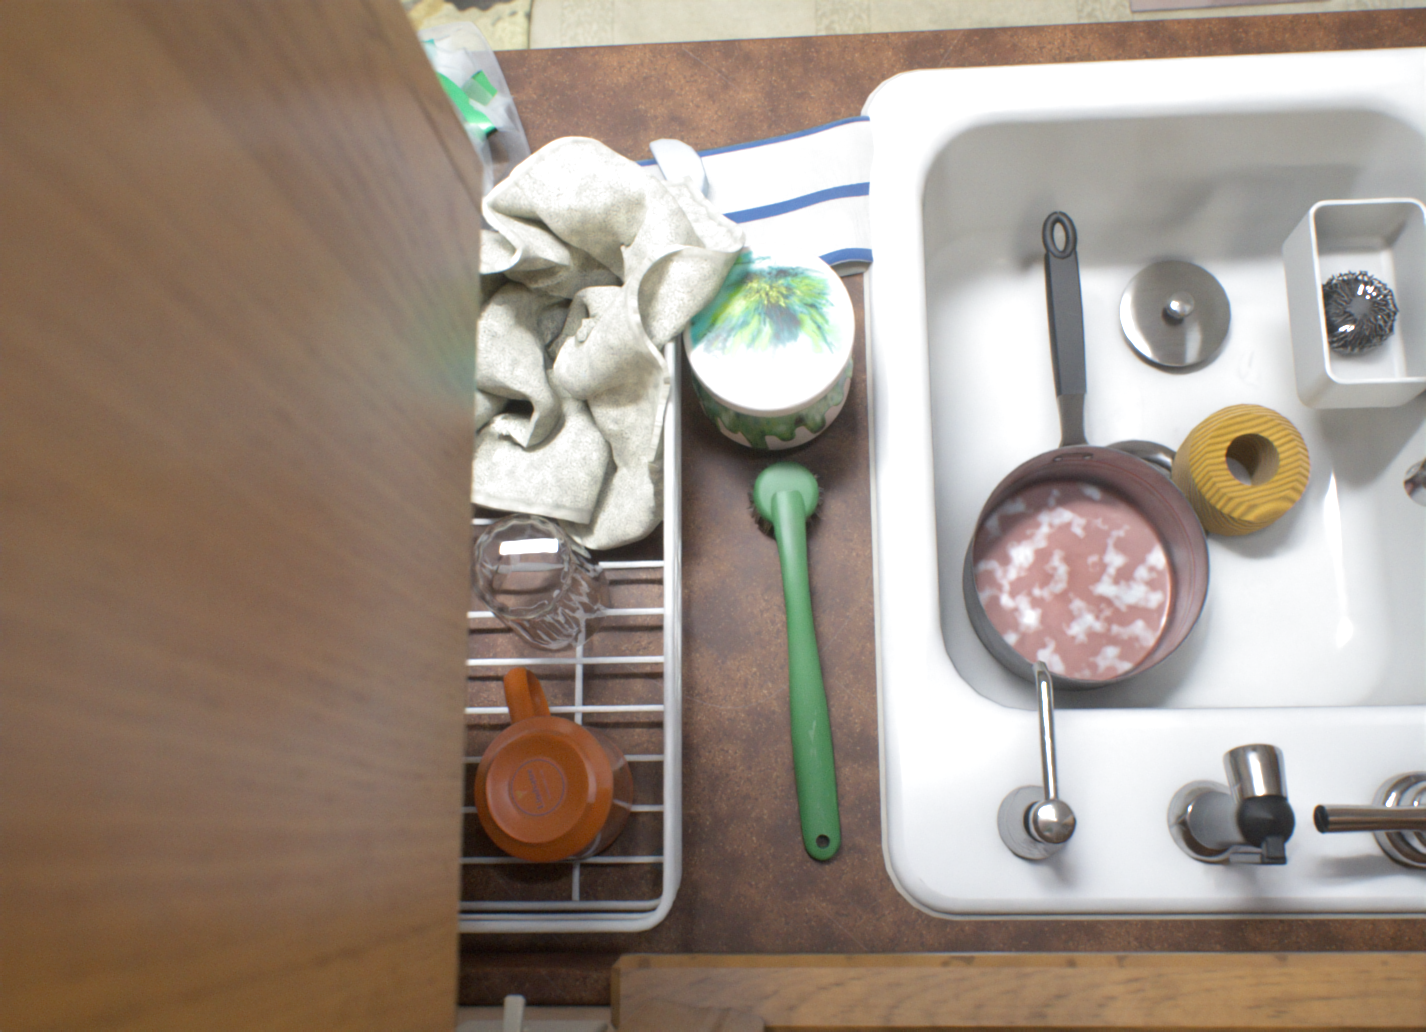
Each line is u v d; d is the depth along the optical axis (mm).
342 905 303
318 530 293
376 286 336
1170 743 830
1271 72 922
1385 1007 609
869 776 850
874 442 893
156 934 217
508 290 838
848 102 952
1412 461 965
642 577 888
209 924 236
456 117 418
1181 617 1002
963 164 981
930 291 1103
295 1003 274
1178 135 955
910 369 894
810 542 885
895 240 914
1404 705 839
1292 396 1074
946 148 942
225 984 242
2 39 181
